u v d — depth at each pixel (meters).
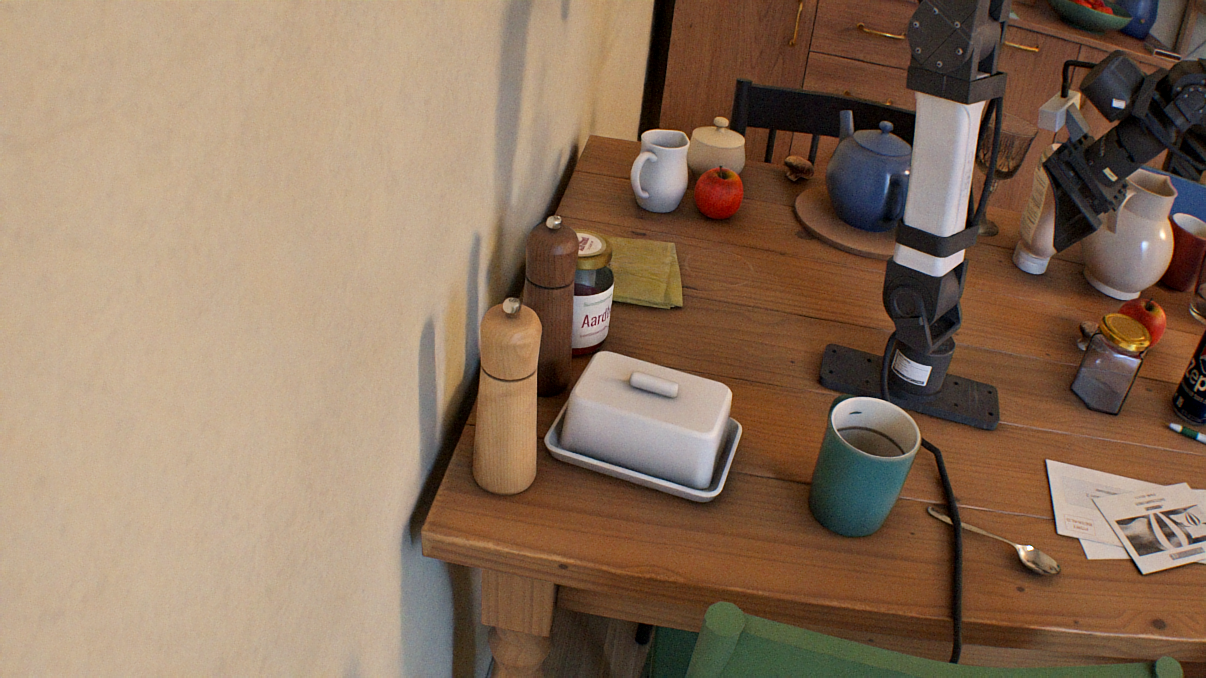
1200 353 0.931
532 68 0.977
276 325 0.444
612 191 1.286
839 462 0.750
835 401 0.821
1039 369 1.027
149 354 0.327
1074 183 0.977
